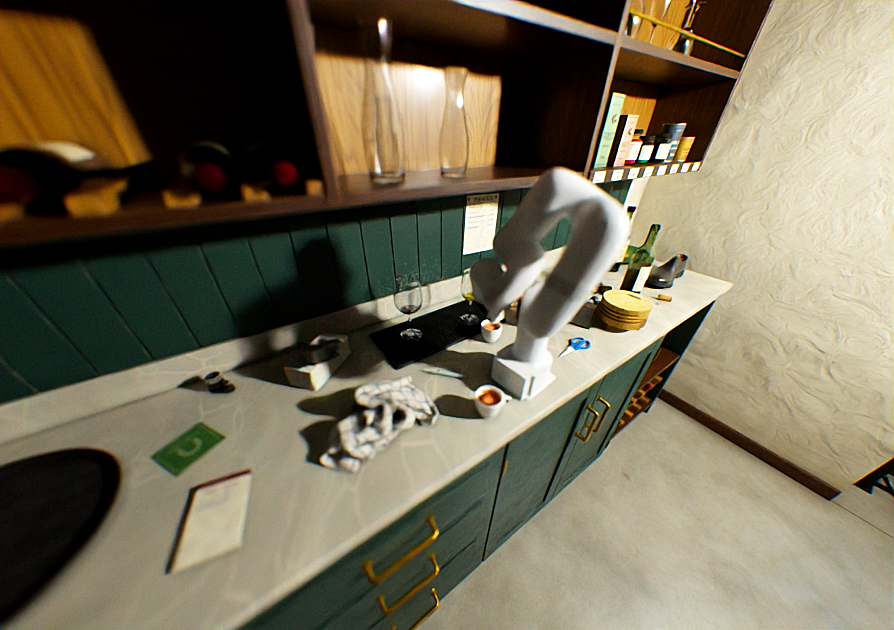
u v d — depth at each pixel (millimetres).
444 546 744
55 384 617
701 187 1440
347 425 597
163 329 678
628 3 662
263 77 580
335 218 777
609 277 1350
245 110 587
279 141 640
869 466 1258
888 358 1134
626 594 1098
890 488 1439
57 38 438
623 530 1276
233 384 744
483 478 674
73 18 438
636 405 1692
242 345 789
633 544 1233
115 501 516
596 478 1469
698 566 1172
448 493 600
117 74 483
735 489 1429
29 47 429
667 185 1552
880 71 975
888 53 955
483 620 1036
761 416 1515
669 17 1122
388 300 989
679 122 1273
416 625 828
